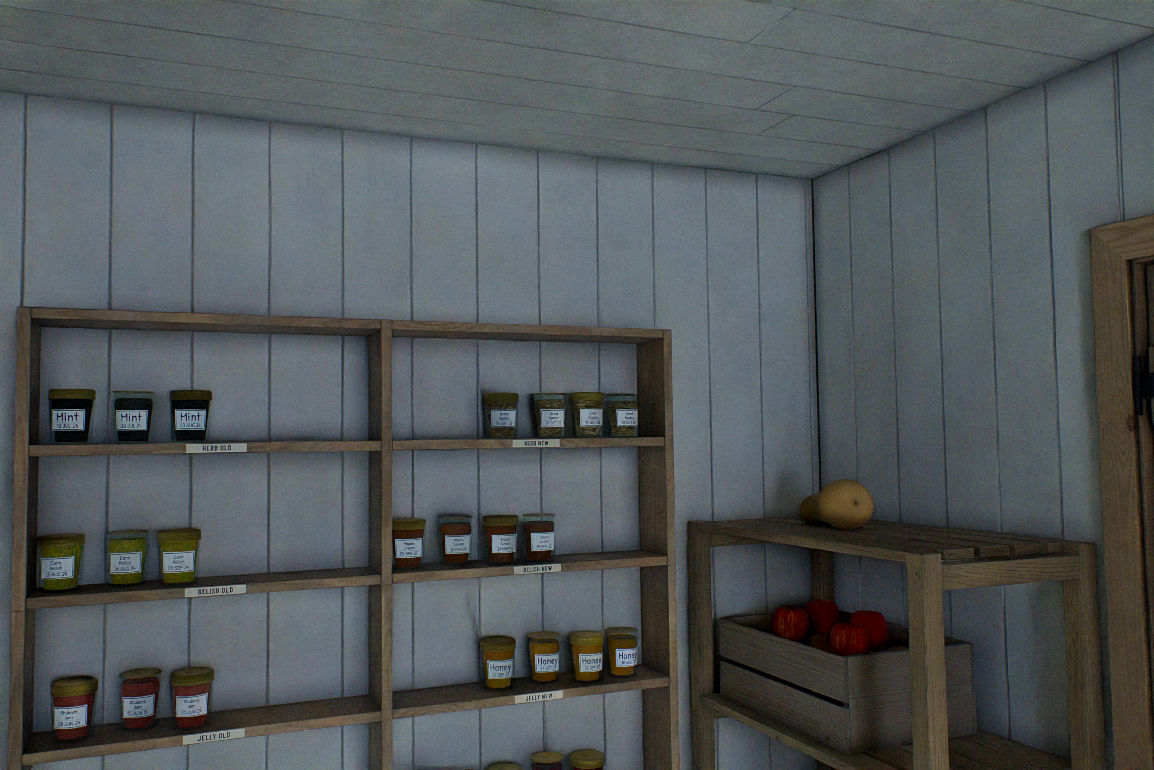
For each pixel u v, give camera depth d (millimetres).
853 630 1867
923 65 1700
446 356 2057
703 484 2272
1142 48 1613
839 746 1780
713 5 1452
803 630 2064
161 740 1688
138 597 1687
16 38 1541
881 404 2191
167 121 1875
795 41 1588
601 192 2215
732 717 2059
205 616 1851
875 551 1645
